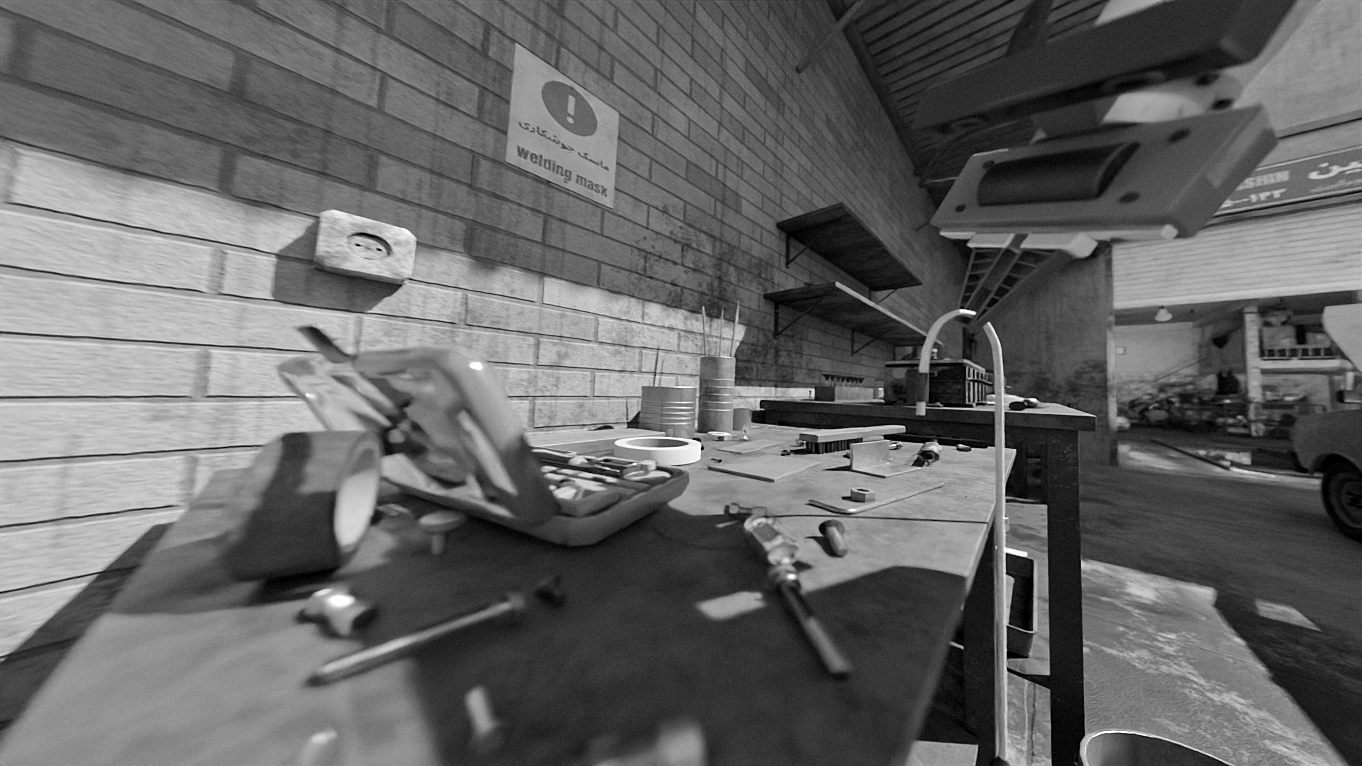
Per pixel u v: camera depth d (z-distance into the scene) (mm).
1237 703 857
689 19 892
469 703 100
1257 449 5632
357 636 127
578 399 665
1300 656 1022
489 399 144
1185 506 2449
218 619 134
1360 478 1843
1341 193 3089
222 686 106
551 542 207
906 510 281
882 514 271
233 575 142
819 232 1209
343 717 97
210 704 100
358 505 203
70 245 316
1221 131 161
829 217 1103
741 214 1043
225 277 376
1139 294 3906
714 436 634
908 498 314
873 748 92
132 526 336
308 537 146
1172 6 135
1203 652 1028
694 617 143
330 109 434
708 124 941
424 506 261
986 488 355
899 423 825
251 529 138
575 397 661
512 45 587
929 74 1866
